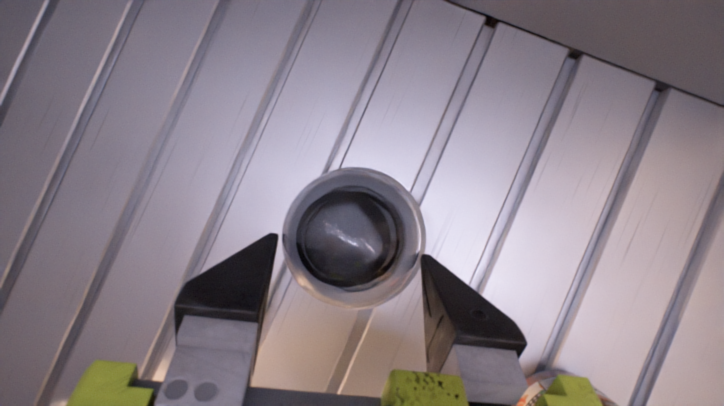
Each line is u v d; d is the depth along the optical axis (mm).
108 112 327
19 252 328
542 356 307
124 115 326
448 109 322
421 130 310
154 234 318
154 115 324
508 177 304
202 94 323
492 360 151
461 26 313
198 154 320
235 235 314
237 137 319
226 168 318
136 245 319
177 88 325
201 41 327
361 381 302
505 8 295
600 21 267
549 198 301
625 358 292
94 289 327
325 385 304
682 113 299
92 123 327
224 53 323
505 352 155
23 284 323
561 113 304
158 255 317
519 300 299
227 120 320
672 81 295
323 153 314
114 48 334
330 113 315
